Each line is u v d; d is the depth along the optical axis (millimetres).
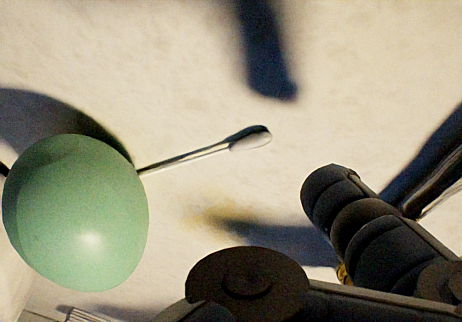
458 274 73
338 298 56
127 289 375
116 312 455
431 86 126
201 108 160
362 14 113
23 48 159
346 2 112
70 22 142
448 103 129
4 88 182
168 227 251
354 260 92
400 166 157
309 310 54
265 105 150
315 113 147
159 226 253
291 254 238
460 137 138
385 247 86
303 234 216
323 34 121
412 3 107
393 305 54
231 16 124
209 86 149
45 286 443
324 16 117
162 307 392
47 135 203
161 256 291
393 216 93
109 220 165
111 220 166
